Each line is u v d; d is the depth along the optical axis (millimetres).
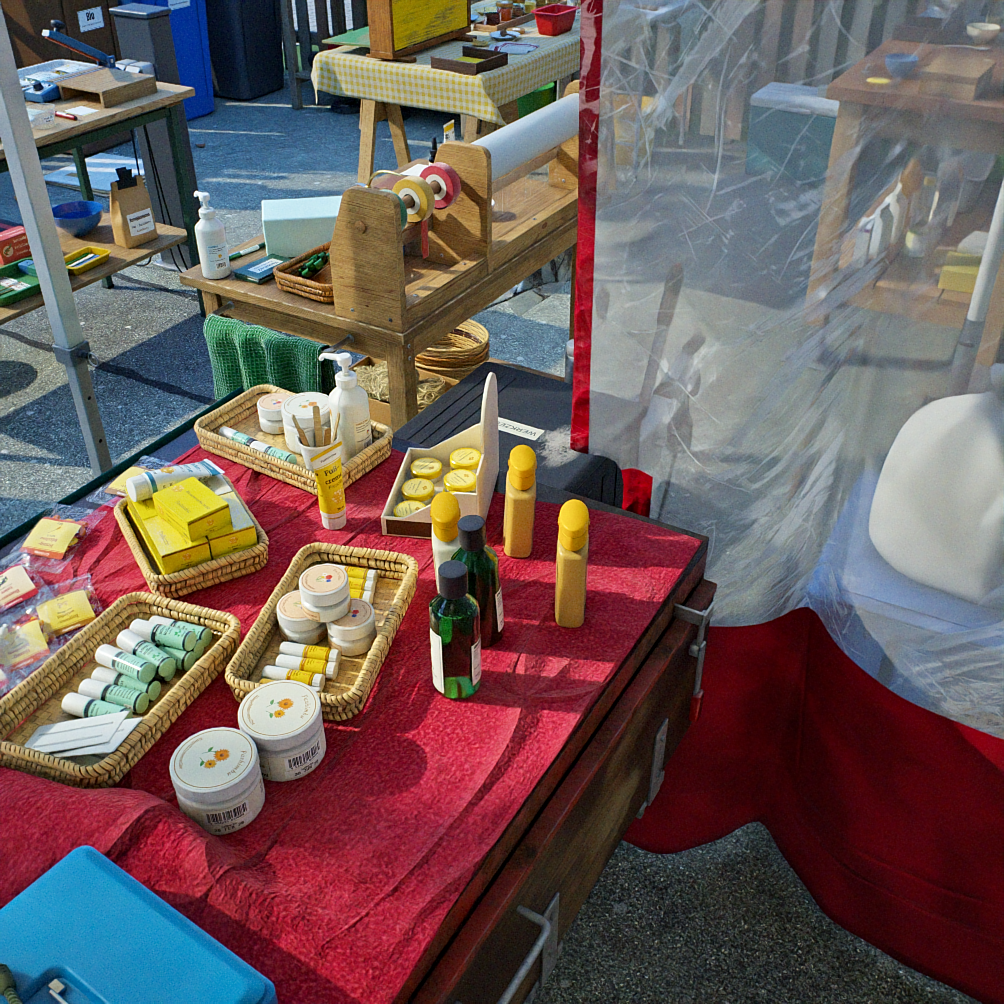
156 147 3930
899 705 1496
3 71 1767
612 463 1845
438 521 1240
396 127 4275
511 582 1354
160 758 1119
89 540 1429
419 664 1233
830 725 1642
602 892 1904
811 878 1837
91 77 3351
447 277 2040
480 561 1190
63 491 2944
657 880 1924
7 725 1112
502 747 1129
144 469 1540
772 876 1929
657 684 1333
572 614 1267
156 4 5418
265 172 5163
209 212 2072
